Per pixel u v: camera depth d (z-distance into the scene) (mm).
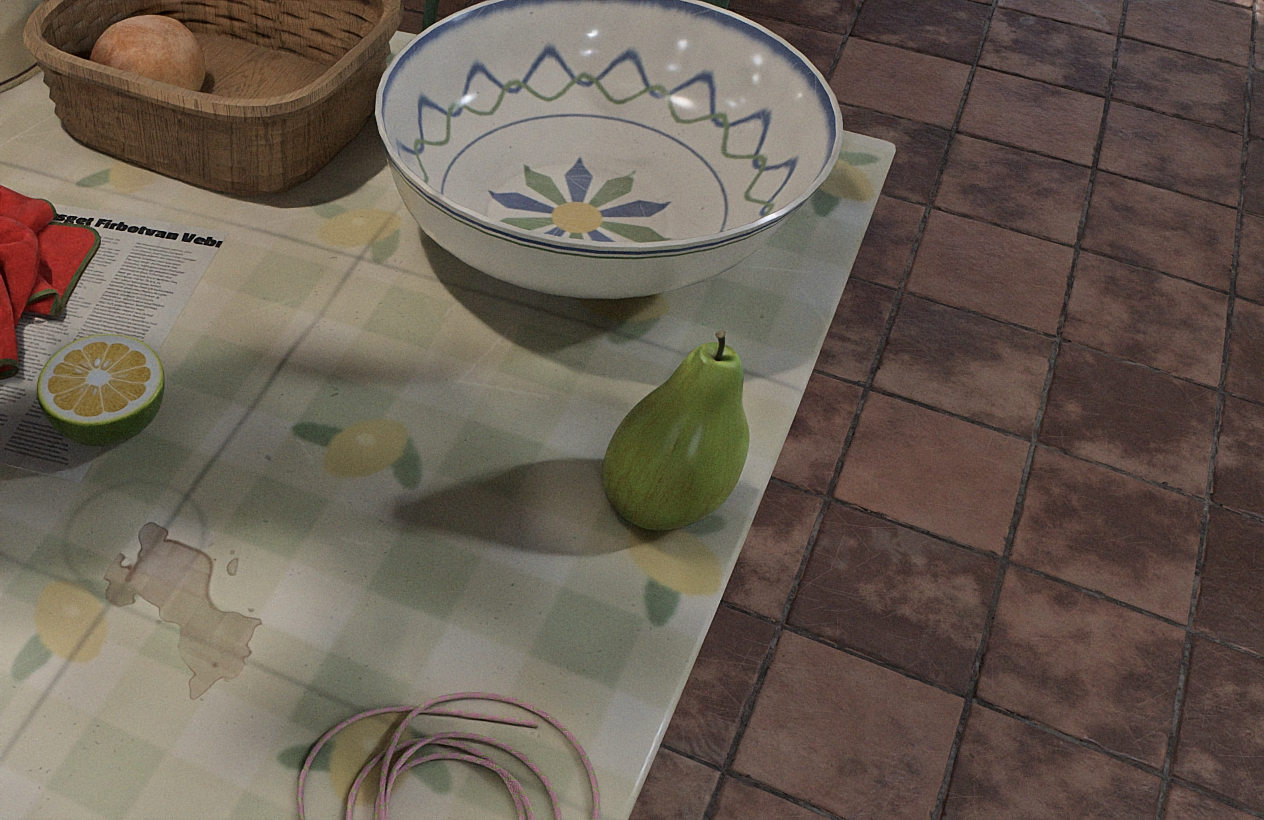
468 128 681
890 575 1386
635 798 482
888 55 1919
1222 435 1421
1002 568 1372
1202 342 1504
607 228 650
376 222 690
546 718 503
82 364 607
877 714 1295
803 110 591
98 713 539
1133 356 1508
